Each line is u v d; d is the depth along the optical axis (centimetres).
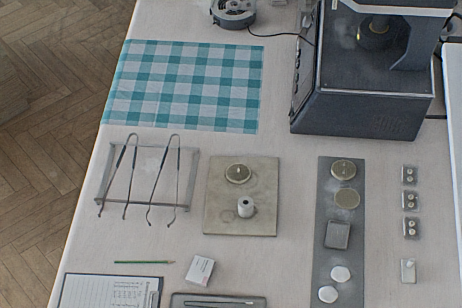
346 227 155.7
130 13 333.8
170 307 146.0
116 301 147.6
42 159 284.1
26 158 284.7
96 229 158.8
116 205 162.4
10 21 333.7
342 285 147.7
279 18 197.5
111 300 147.8
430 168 165.3
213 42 192.8
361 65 156.8
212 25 196.8
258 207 159.1
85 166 281.2
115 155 171.0
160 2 203.4
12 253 258.9
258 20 197.4
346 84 153.6
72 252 155.5
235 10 193.3
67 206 270.2
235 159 167.3
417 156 167.5
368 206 159.7
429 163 166.1
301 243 154.7
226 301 147.1
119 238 157.2
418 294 146.5
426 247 152.9
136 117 177.8
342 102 156.1
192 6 201.8
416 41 145.5
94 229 158.8
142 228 158.5
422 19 139.3
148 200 162.9
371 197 161.1
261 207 159.0
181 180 165.9
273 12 199.1
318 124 165.6
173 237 156.8
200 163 168.6
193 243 155.7
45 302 246.7
